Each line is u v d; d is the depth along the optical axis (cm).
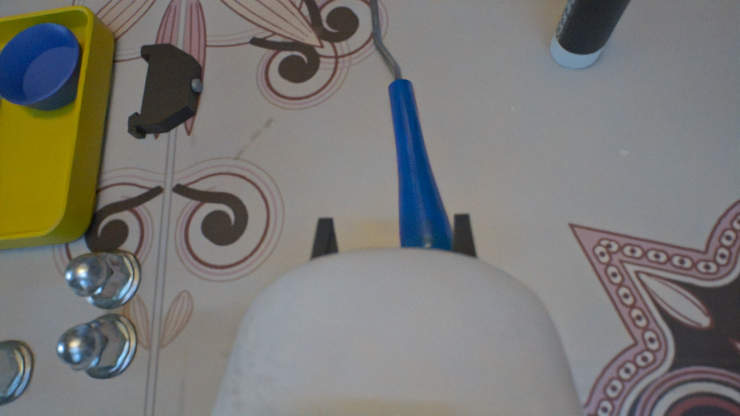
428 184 18.6
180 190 22.1
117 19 25.9
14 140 23.9
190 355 19.7
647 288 17.8
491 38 22.1
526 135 20.4
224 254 20.8
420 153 19.3
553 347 8.8
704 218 18.3
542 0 22.3
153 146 23.1
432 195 18.4
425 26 22.8
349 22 23.5
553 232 19.0
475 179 20.1
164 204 22.0
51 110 24.2
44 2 27.1
